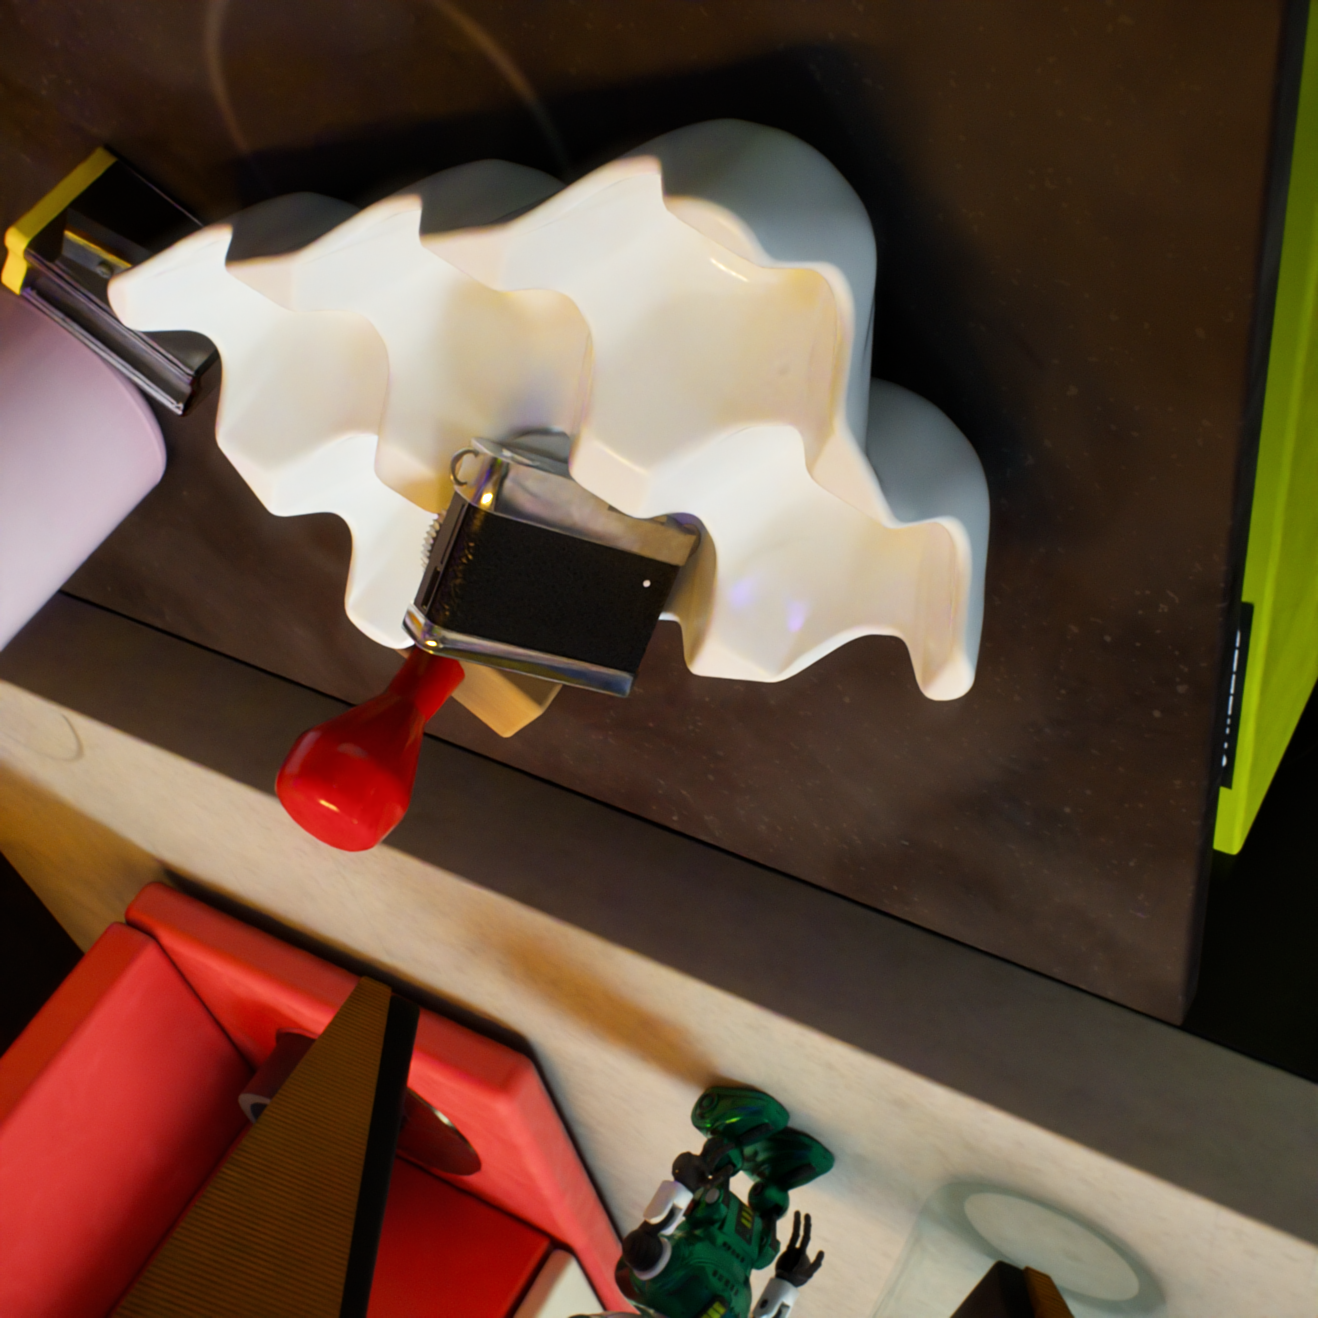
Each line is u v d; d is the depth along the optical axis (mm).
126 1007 627
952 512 274
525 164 299
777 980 468
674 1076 535
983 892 400
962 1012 453
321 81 310
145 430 428
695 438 284
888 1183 509
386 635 377
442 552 312
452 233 265
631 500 292
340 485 367
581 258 274
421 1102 608
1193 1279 449
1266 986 443
